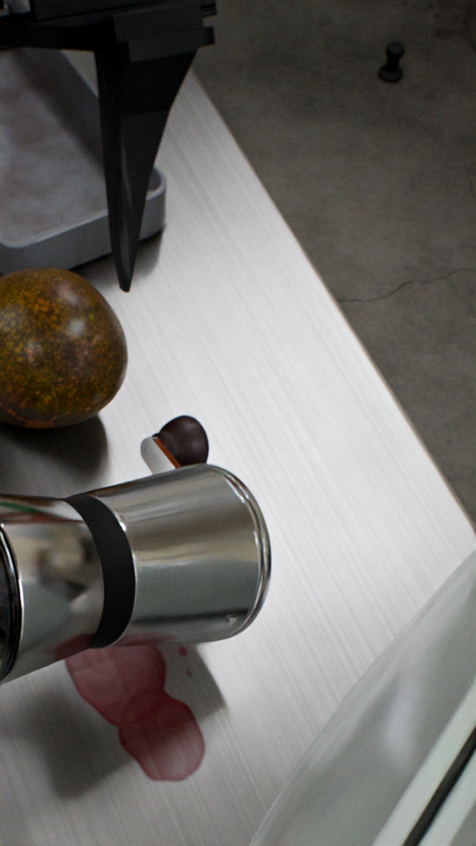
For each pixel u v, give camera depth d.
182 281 0.593
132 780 0.461
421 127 2.008
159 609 0.420
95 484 0.530
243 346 0.572
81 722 0.473
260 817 0.454
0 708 0.475
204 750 0.467
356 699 0.292
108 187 0.385
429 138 1.995
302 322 0.580
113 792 0.458
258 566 0.441
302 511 0.525
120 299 0.586
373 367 0.567
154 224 0.597
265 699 0.479
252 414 0.551
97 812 0.454
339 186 1.933
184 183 0.628
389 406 0.555
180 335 0.575
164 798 0.457
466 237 1.879
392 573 0.509
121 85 0.348
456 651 0.228
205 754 0.466
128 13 0.345
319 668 0.486
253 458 0.539
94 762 0.464
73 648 0.405
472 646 0.223
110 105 0.368
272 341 0.574
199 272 0.596
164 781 0.461
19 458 0.537
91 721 0.473
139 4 0.349
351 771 0.234
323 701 0.479
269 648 0.490
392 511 0.525
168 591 0.419
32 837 0.449
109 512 0.412
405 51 2.109
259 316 0.582
